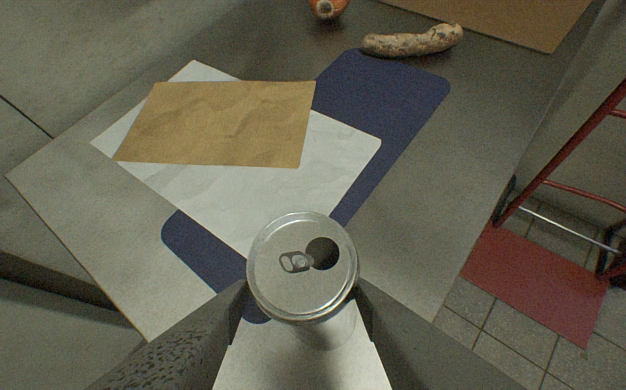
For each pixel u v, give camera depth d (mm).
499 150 355
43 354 548
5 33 381
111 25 466
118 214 373
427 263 298
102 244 353
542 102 384
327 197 346
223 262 322
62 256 581
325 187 353
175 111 454
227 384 265
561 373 959
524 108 382
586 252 1135
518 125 370
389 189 346
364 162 364
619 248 1129
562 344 998
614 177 1005
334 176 359
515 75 413
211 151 404
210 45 537
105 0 446
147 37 515
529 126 367
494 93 401
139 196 383
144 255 339
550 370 966
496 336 1031
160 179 391
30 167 433
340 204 341
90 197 392
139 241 349
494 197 326
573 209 1193
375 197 343
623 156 942
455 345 91
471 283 1127
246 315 291
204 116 441
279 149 389
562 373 959
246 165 382
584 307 1039
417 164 359
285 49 505
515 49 440
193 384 83
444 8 506
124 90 499
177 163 400
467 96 404
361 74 448
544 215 1226
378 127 392
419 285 289
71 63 449
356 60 466
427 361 82
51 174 421
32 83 425
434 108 397
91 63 469
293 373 264
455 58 445
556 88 393
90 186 401
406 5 524
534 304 1062
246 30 548
